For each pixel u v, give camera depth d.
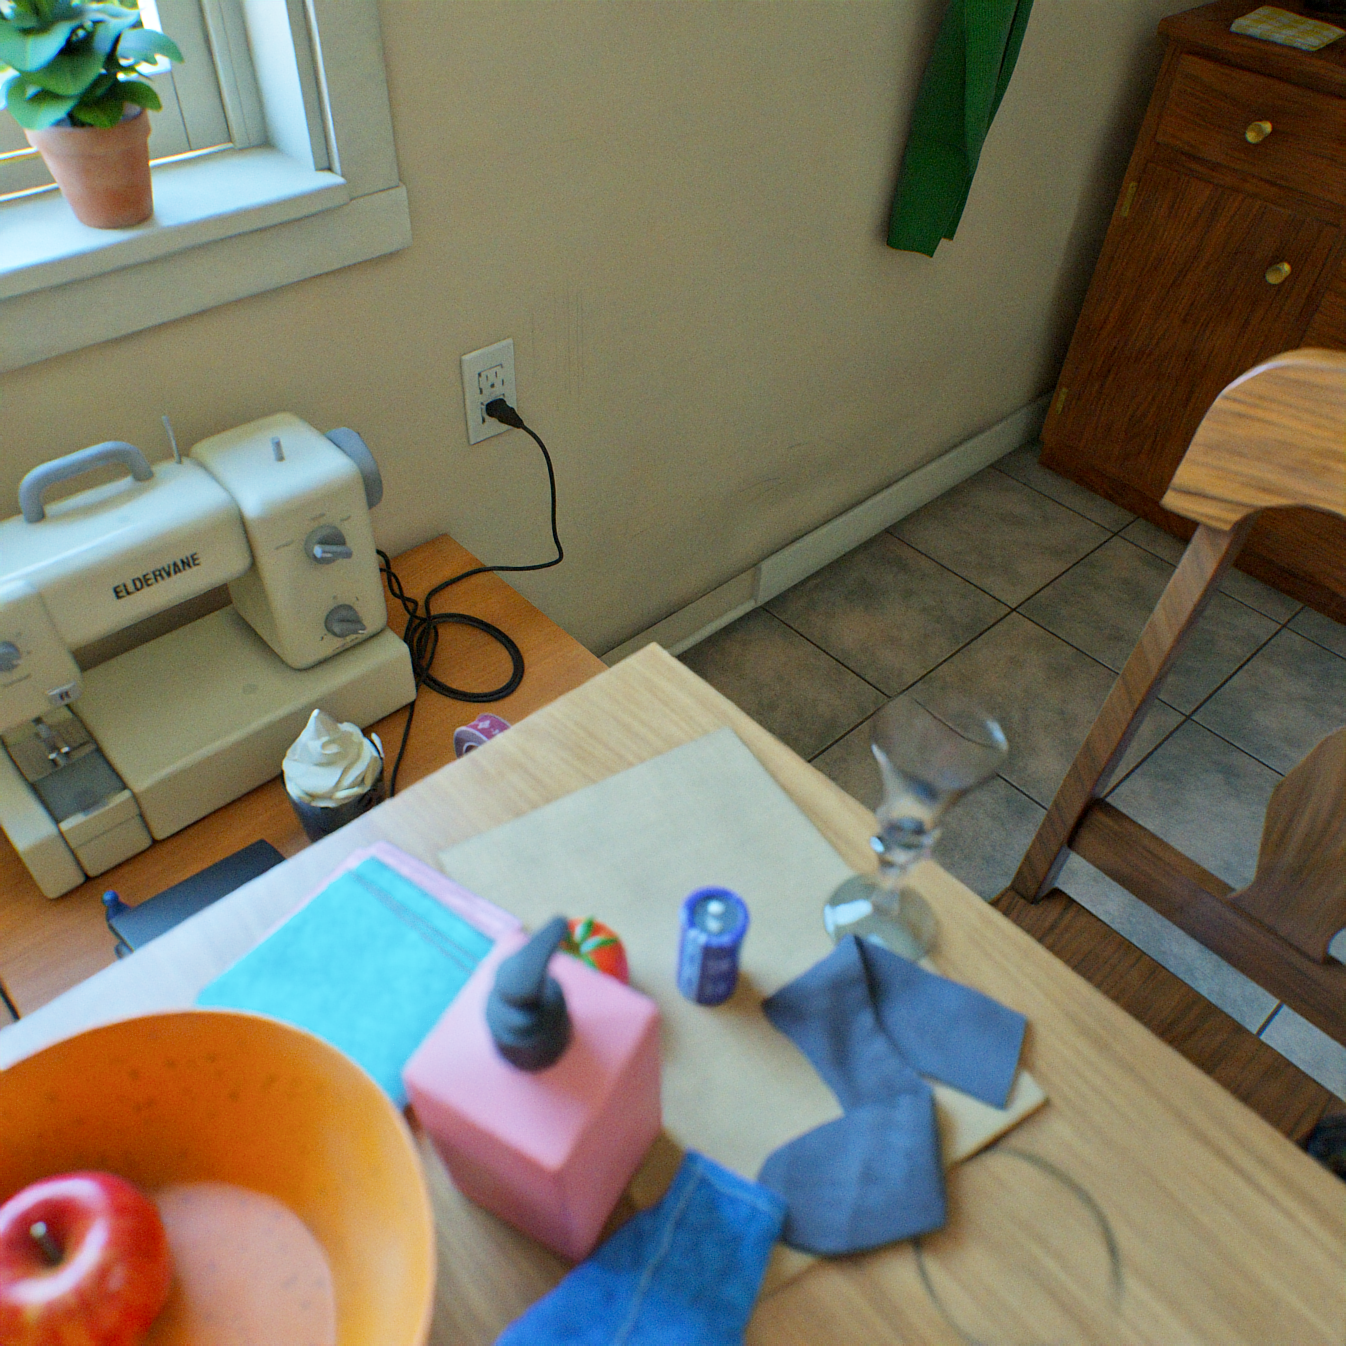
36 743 0.977
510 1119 0.428
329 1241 0.496
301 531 0.949
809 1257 0.514
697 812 0.694
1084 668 1.900
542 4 1.057
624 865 0.663
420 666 1.178
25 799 0.934
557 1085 0.434
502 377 1.270
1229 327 1.877
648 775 0.713
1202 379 1.952
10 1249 0.436
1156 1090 0.583
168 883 0.981
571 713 0.754
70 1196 0.450
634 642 1.783
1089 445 2.180
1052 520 2.197
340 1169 0.494
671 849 0.673
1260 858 0.846
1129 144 2.008
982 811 1.669
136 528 0.874
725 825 0.687
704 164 1.315
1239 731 1.811
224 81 0.980
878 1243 0.518
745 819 0.691
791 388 1.695
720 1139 0.550
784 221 1.470
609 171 1.222
